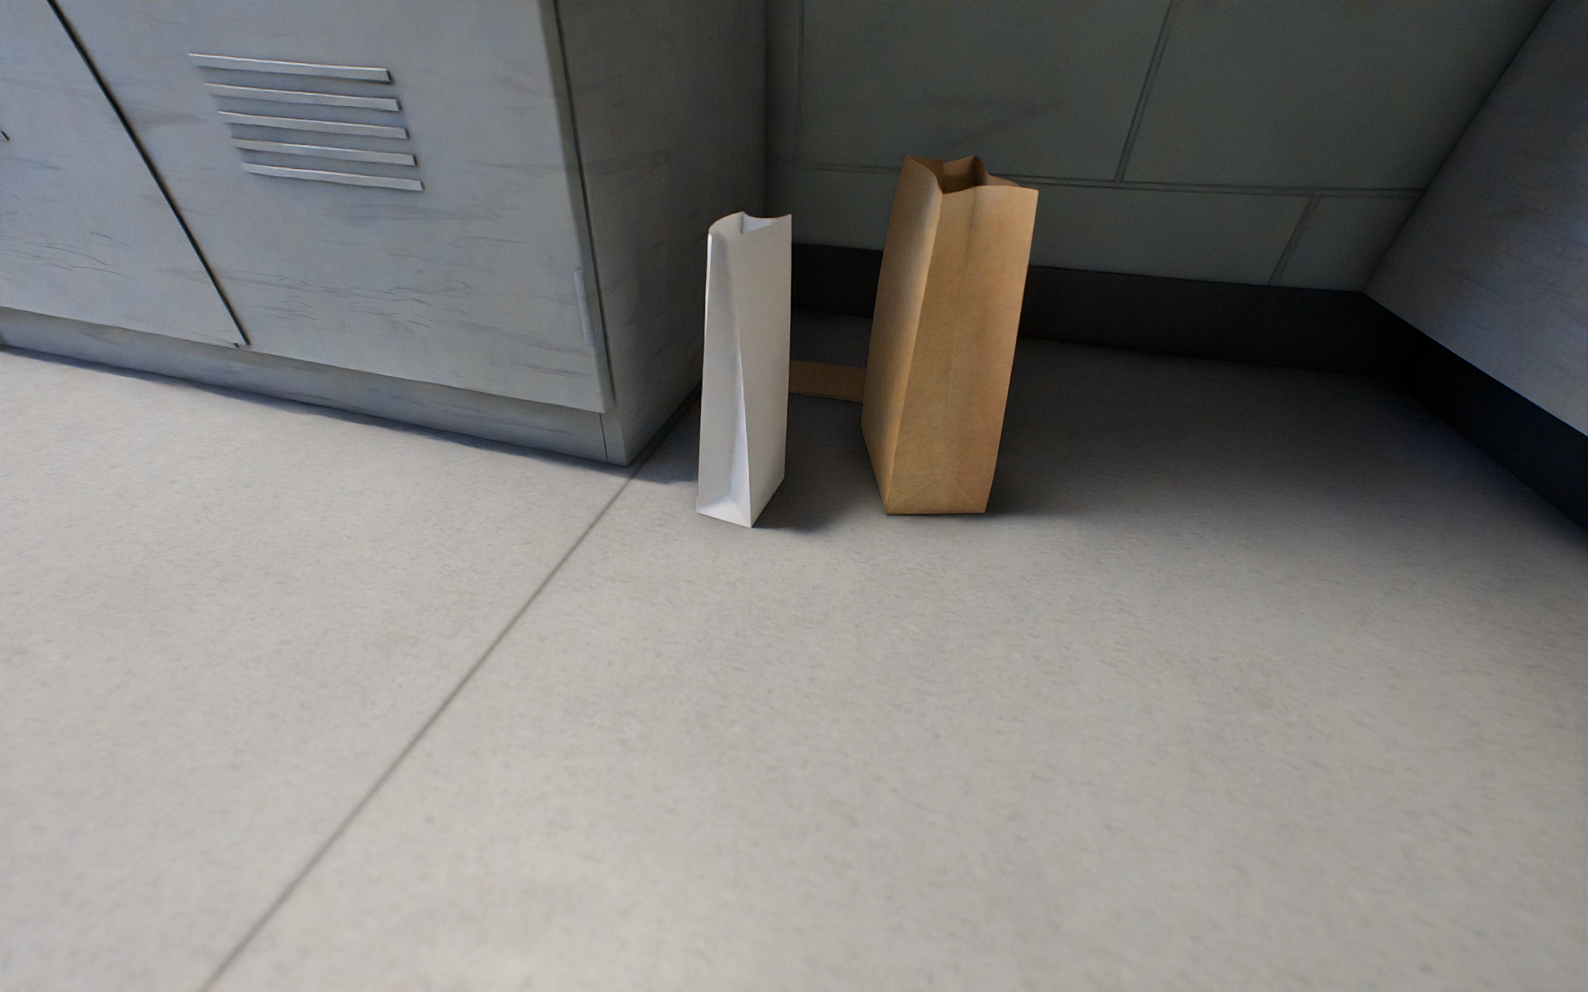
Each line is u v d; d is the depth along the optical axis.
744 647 0.440
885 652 0.437
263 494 0.580
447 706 0.400
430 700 0.403
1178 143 0.721
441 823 0.341
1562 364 0.506
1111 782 0.362
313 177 0.517
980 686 0.415
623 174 0.519
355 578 0.492
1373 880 0.327
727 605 0.472
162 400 0.721
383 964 0.292
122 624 0.456
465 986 0.285
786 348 0.520
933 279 0.448
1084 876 0.322
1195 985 0.289
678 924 0.303
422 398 0.655
